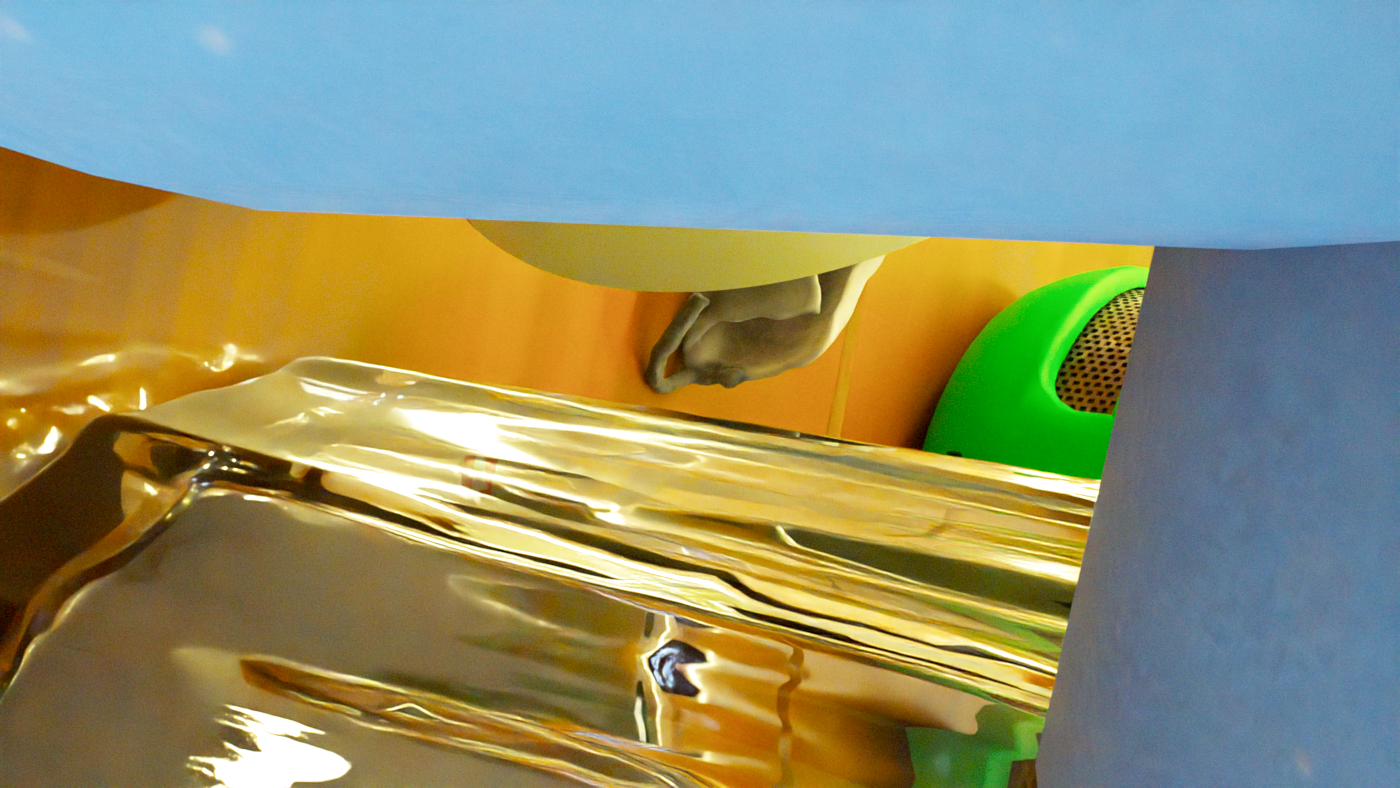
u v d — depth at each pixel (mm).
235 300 122
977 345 196
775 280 104
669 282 106
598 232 105
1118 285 198
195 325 119
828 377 181
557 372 148
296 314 126
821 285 164
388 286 133
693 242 103
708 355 161
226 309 121
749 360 160
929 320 196
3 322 108
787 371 175
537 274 145
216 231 120
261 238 123
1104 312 195
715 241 103
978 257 203
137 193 115
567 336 149
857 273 160
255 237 123
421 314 135
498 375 143
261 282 123
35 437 111
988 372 190
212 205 119
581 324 150
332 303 128
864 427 187
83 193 112
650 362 156
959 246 200
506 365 143
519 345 144
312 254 127
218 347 121
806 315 162
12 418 109
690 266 105
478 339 141
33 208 109
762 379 172
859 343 185
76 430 113
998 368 190
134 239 115
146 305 116
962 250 200
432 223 136
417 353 136
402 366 134
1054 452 180
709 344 162
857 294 160
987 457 184
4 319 108
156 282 117
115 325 114
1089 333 192
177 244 118
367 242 131
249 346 123
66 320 112
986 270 205
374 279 131
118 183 114
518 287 144
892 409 191
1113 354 188
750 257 103
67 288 111
